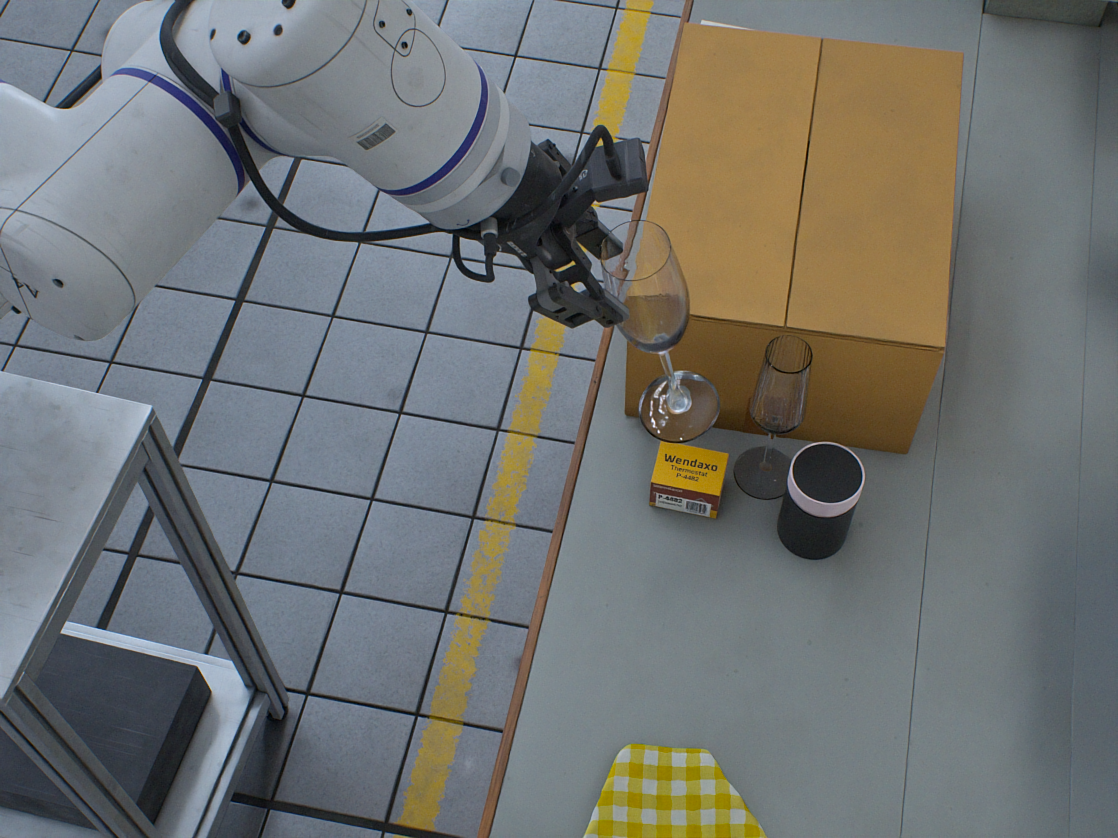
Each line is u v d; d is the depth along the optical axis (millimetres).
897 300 1466
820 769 1419
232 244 2997
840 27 1954
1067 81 1900
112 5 3357
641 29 3323
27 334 2877
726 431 1623
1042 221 1779
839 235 1510
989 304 1714
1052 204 1793
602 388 1653
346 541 2637
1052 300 1717
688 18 1965
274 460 2726
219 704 2315
